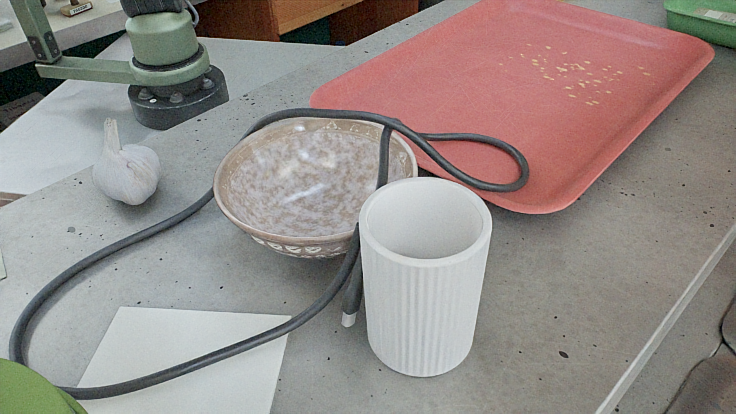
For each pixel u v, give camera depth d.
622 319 0.382
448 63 0.662
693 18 0.672
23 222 0.479
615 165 0.510
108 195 0.482
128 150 0.475
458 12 0.780
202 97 0.965
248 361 0.363
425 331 0.321
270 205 0.448
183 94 0.972
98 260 0.438
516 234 0.447
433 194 0.341
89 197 0.501
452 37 0.708
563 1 0.796
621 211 0.463
